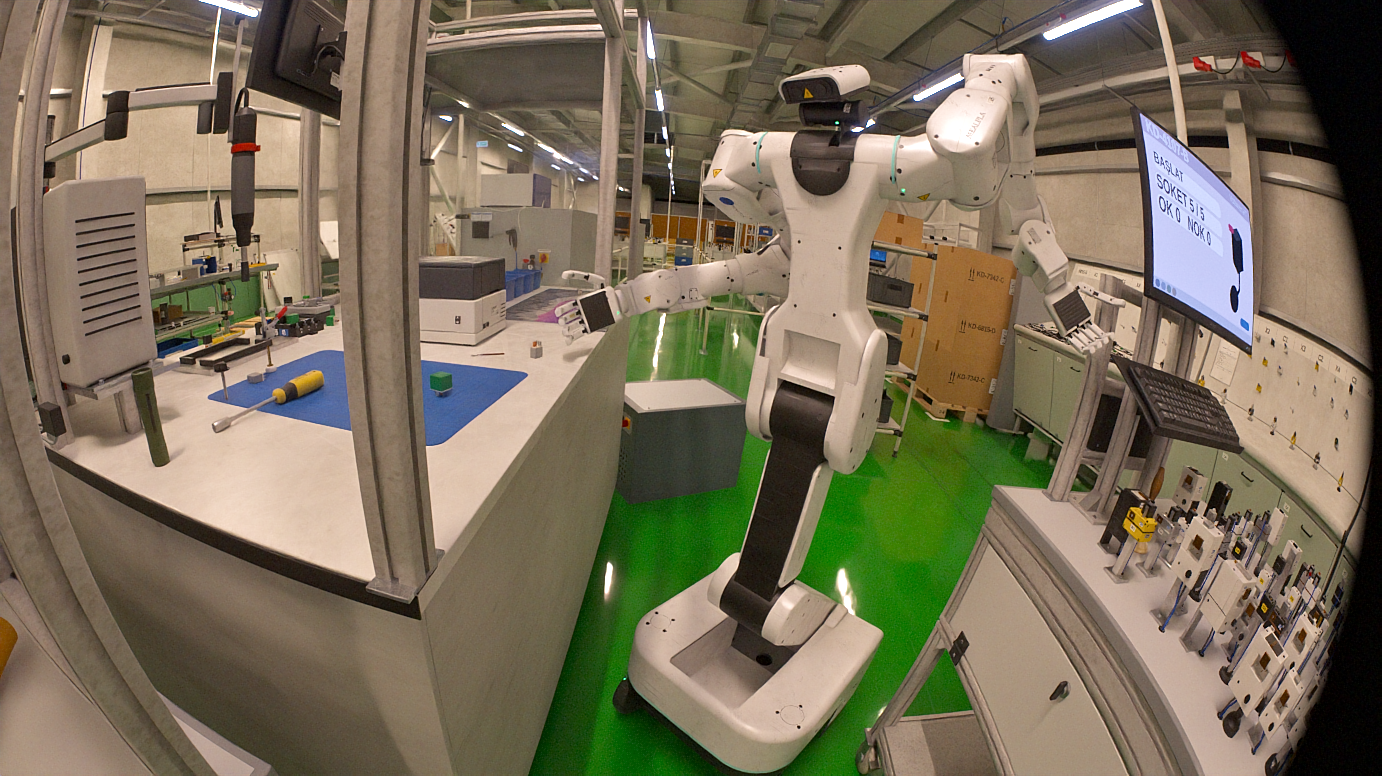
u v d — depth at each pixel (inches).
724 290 41.48
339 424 26.22
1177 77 11.90
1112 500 25.17
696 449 95.87
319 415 27.26
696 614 46.97
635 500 95.48
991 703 23.22
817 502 34.59
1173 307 14.57
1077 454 25.26
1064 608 18.92
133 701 7.40
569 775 42.73
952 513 90.44
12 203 75.09
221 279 144.97
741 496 99.10
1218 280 12.20
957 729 34.86
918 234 102.37
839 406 29.56
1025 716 19.02
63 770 7.54
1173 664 9.28
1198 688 6.78
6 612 12.26
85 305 18.28
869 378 28.44
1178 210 12.86
